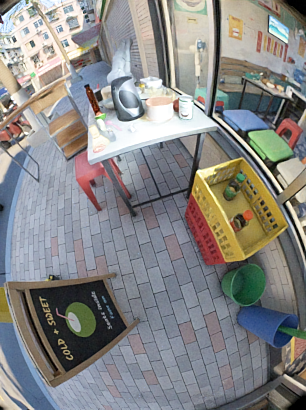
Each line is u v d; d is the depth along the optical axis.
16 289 0.321
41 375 0.127
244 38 0.679
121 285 0.961
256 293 0.609
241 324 0.611
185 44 0.964
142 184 1.334
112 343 0.490
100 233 1.177
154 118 0.534
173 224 1.119
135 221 1.179
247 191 0.738
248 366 0.405
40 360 0.177
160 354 0.659
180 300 0.852
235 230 0.584
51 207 1.401
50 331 0.314
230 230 0.479
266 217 0.569
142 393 0.438
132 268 1.012
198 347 0.642
